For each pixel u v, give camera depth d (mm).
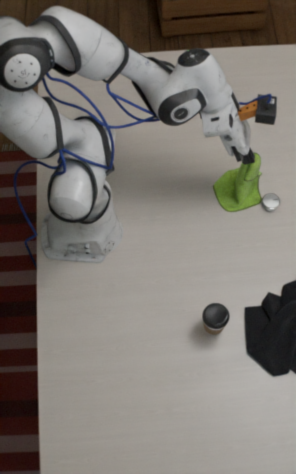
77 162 1398
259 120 1471
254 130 1895
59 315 1657
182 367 1594
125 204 1793
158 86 1425
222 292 1678
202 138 1884
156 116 1458
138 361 1602
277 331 1592
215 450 1504
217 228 1757
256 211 1778
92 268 1712
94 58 1250
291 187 1810
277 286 1682
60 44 1211
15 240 2596
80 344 1623
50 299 1676
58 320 1651
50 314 1658
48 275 1705
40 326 1644
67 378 1585
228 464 1489
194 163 1848
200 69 1366
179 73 1382
